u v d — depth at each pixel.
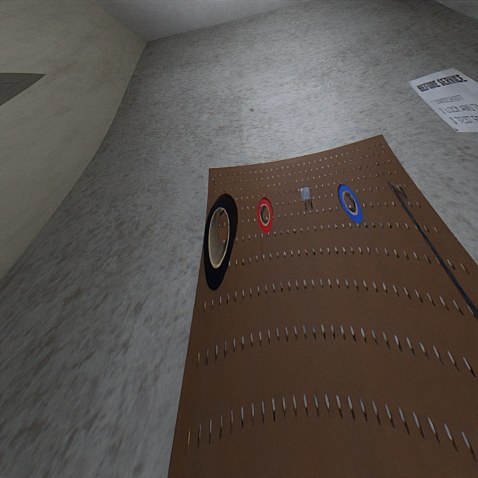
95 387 0.365
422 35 0.732
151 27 1.152
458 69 0.570
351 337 0.308
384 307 0.315
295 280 0.336
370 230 0.352
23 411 0.385
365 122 0.535
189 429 0.316
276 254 0.355
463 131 0.447
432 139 0.445
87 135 0.637
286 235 0.367
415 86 0.568
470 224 0.360
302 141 0.548
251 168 0.497
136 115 0.769
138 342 0.367
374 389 0.295
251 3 1.123
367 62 0.724
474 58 0.588
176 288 0.379
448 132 0.450
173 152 0.598
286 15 1.142
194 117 0.717
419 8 0.869
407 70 0.630
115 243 0.451
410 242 0.341
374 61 0.717
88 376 0.373
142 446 0.331
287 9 1.190
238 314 0.335
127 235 0.452
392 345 0.304
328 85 0.697
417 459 0.282
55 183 0.550
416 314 0.311
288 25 1.062
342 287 0.325
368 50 0.772
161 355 0.353
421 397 0.292
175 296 0.375
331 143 0.515
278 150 0.542
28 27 0.557
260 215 0.385
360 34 0.861
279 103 0.691
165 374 0.344
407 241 0.342
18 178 0.500
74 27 0.708
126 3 0.929
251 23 1.165
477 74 0.546
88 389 0.367
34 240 0.521
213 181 0.482
